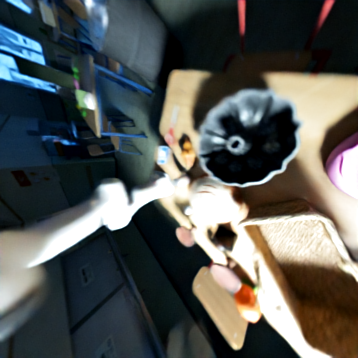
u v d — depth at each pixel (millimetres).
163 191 628
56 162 2333
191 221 618
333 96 216
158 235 2405
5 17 2616
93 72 957
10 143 2360
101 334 1686
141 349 1685
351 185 204
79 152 2668
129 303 2048
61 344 1445
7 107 3334
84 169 2751
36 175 2157
